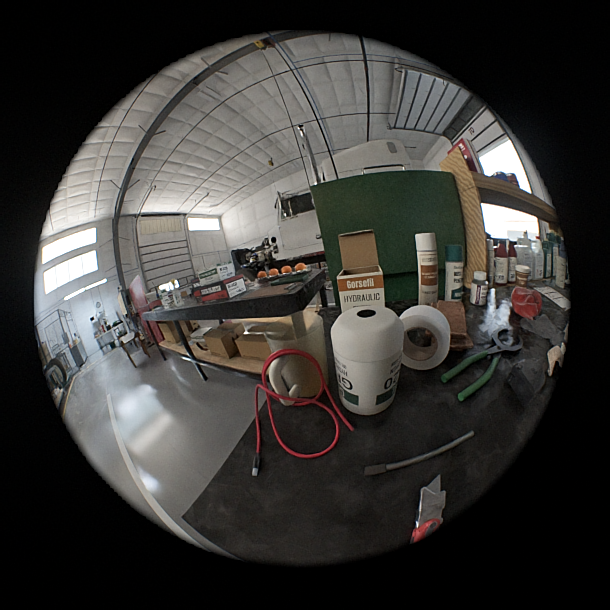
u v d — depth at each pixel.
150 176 3.676
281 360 0.189
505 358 0.116
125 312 2.785
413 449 0.101
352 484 0.087
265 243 3.932
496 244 2.024
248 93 2.001
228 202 10.782
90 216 2.103
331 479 0.100
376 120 3.618
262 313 0.834
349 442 0.145
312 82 1.795
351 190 0.622
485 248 0.361
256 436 0.175
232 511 0.052
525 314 0.129
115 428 0.489
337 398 0.225
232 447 0.767
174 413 1.032
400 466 0.085
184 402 1.207
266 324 2.995
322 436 0.164
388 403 0.175
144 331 2.864
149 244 6.651
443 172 0.408
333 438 0.157
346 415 0.189
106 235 3.687
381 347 0.141
